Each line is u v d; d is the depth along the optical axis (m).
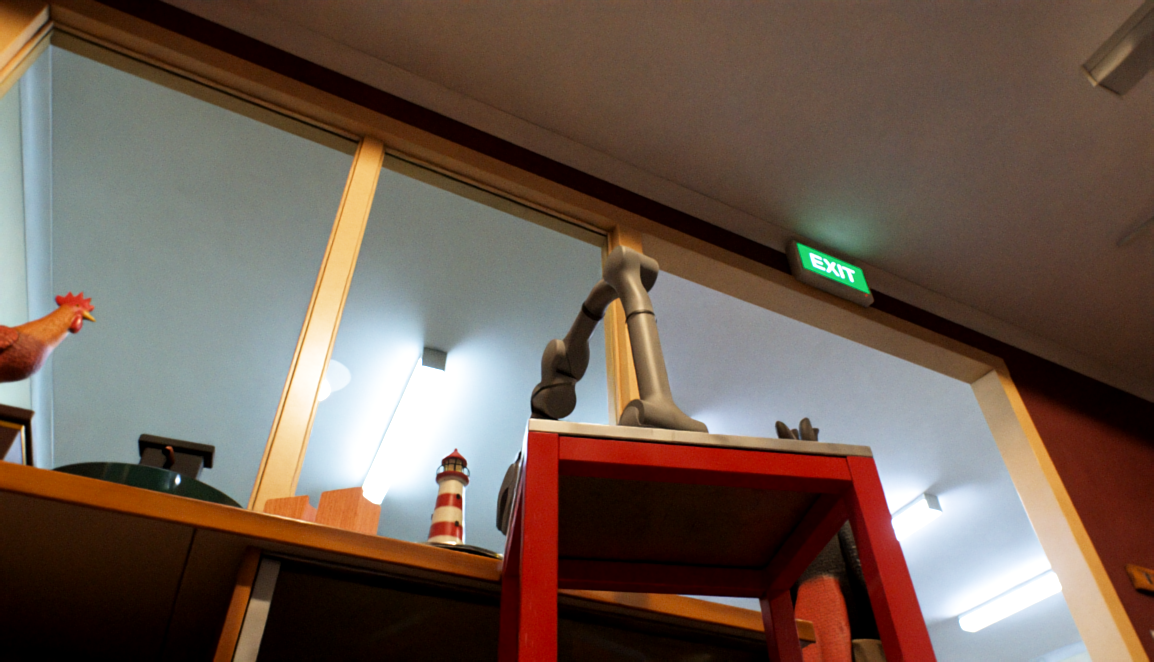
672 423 0.998
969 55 2.511
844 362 3.675
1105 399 3.625
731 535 0.987
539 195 2.531
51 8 2.037
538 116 2.644
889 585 0.754
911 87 2.593
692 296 3.317
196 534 0.914
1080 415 3.398
